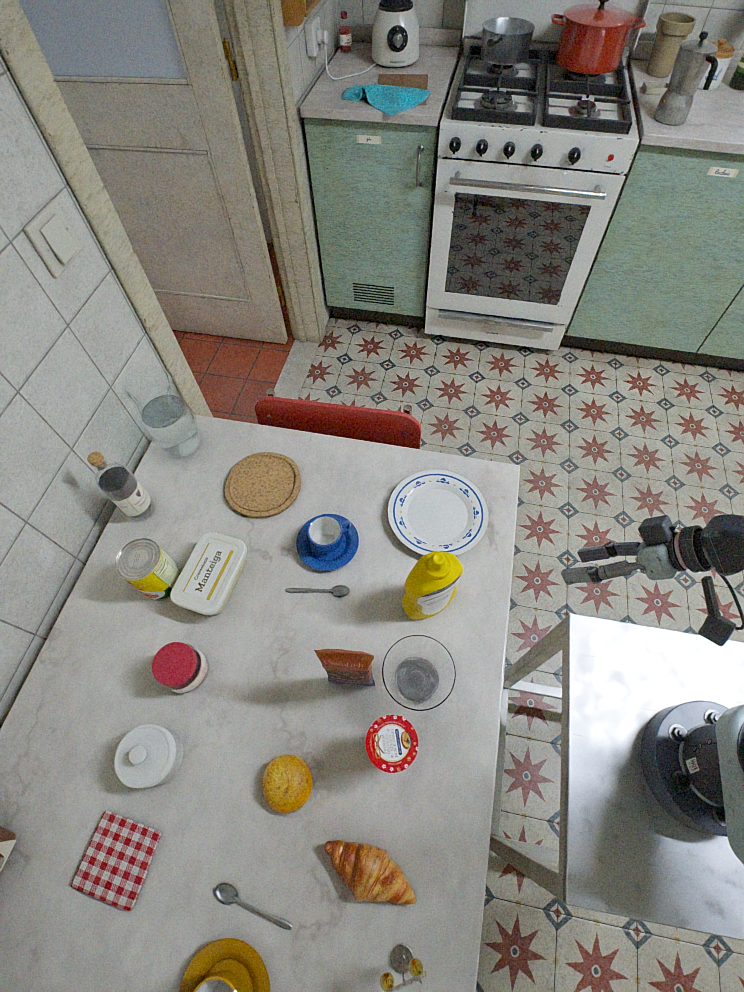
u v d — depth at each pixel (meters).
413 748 0.635
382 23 1.573
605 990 1.126
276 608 0.848
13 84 0.629
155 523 0.938
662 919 0.601
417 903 0.638
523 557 1.698
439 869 0.656
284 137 1.520
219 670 0.797
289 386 2.121
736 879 0.619
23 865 0.666
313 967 0.606
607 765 0.692
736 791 0.522
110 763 0.731
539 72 1.577
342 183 1.730
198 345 2.272
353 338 2.268
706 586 0.464
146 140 1.568
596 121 1.403
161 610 0.851
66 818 0.695
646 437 1.944
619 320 1.966
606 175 1.495
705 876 0.622
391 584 0.865
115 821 0.683
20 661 0.819
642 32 1.630
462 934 0.620
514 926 1.195
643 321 1.946
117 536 0.926
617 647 0.775
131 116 1.510
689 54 1.275
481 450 1.931
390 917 0.631
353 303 2.177
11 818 0.695
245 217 1.738
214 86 1.393
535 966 1.154
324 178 1.727
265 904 0.641
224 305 2.120
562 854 0.660
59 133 0.701
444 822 0.684
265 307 2.082
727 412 1.999
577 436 1.954
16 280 0.692
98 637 0.829
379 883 0.624
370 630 0.825
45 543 0.834
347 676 0.690
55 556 0.862
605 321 1.984
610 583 1.642
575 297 1.879
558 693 1.283
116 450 0.980
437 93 1.554
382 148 1.603
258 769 0.723
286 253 1.872
